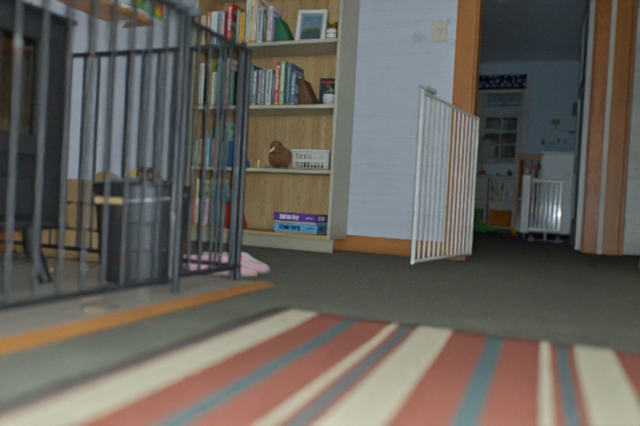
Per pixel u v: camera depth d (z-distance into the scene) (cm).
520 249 424.4
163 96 139.6
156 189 156.1
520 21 654.8
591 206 425.4
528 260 328.9
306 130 336.4
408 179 316.0
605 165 423.6
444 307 156.7
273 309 135.1
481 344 111.7
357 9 322.5
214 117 356.8
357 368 91.9
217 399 74.4
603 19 423.0
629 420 74.7
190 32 146.9
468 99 302.4
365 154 325.4
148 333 109.7
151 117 312.9
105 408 68.6
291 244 316.5
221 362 90.6
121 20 273.8
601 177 424.6
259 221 347.7
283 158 322.7
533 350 109.0
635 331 137.8
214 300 147.3
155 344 102.0
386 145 320.8
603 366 100.9
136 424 64.9
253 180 349.4
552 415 75.2
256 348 100.4
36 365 86.3
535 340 117.3
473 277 230.6
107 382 77.3
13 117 101.9
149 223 156.5
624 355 108.6
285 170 313.6
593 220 424.8
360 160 326.4
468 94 302.5
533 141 819.9
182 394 75.5
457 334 118.8
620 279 253.5
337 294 168.9
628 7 416.9
